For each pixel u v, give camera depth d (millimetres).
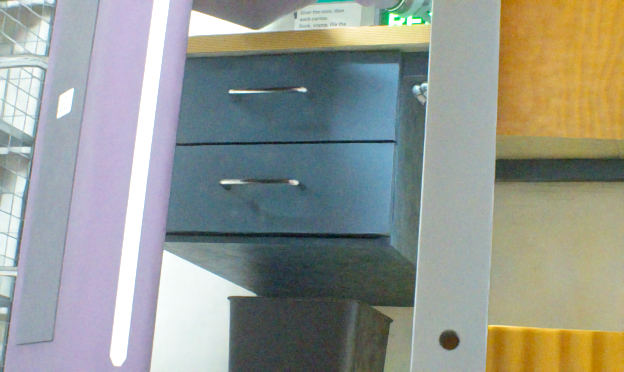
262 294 2333
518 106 761
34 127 2782
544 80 708
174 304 2566
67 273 1344
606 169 2286
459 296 349
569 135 813
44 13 2903
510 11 610
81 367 1293
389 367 2371
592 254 2298
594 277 2285
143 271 1351
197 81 1900
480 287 349
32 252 1456
